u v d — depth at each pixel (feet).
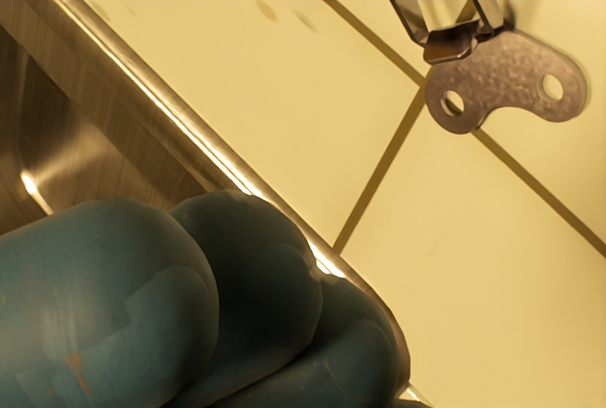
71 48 0.935
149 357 0.180
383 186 0.733
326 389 0.261
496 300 0.704
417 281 0.754
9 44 2.292
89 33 0.894
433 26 0.631
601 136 0.579
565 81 0.571
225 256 0.227
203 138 0.847
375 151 0.722
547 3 0.564
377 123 0.707
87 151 2.340
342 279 0.284
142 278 0.181
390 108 0.692
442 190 0.692
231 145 0.841
